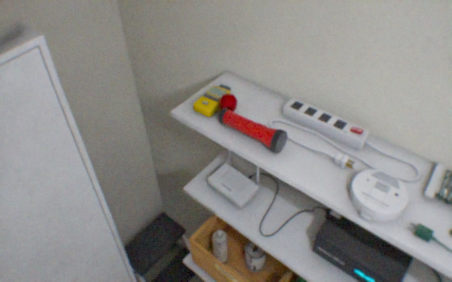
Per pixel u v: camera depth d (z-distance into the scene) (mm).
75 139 877
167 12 1266
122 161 1846
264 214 1199
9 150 748
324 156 905
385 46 813
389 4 757
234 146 942
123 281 1303
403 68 811
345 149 921
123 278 1295
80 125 1546
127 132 1789
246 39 1085
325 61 941
